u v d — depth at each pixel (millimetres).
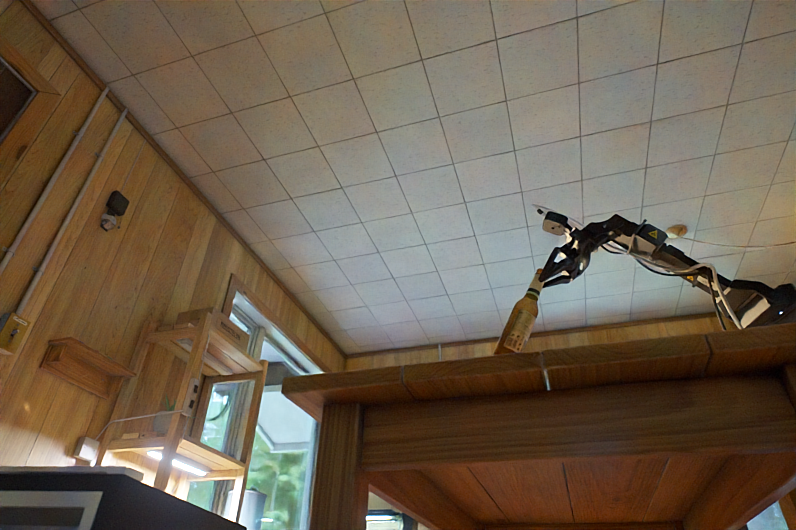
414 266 3309
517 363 645
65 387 1841
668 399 628
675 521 1422
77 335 1924
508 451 653
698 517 1215
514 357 651
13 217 1758
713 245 3033
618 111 2277
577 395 665
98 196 2129
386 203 2822
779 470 703
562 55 2065
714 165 2519
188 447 1963
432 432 698
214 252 2849
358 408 735
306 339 3770
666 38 1993
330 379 718
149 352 2259
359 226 2993
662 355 595
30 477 558
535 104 2261
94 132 2164
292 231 3052
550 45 2031
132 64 2161
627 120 2315
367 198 2794
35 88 1911
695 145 2421
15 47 1872
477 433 678
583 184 2653
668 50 2034
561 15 1931
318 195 2788
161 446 1831
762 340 570
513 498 1257
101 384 1973
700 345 588
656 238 1015
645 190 2675
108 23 2015
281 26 2003
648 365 611
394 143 2469
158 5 1949
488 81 2174
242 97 2281
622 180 2622
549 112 2294
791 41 1987
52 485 549
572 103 2251
